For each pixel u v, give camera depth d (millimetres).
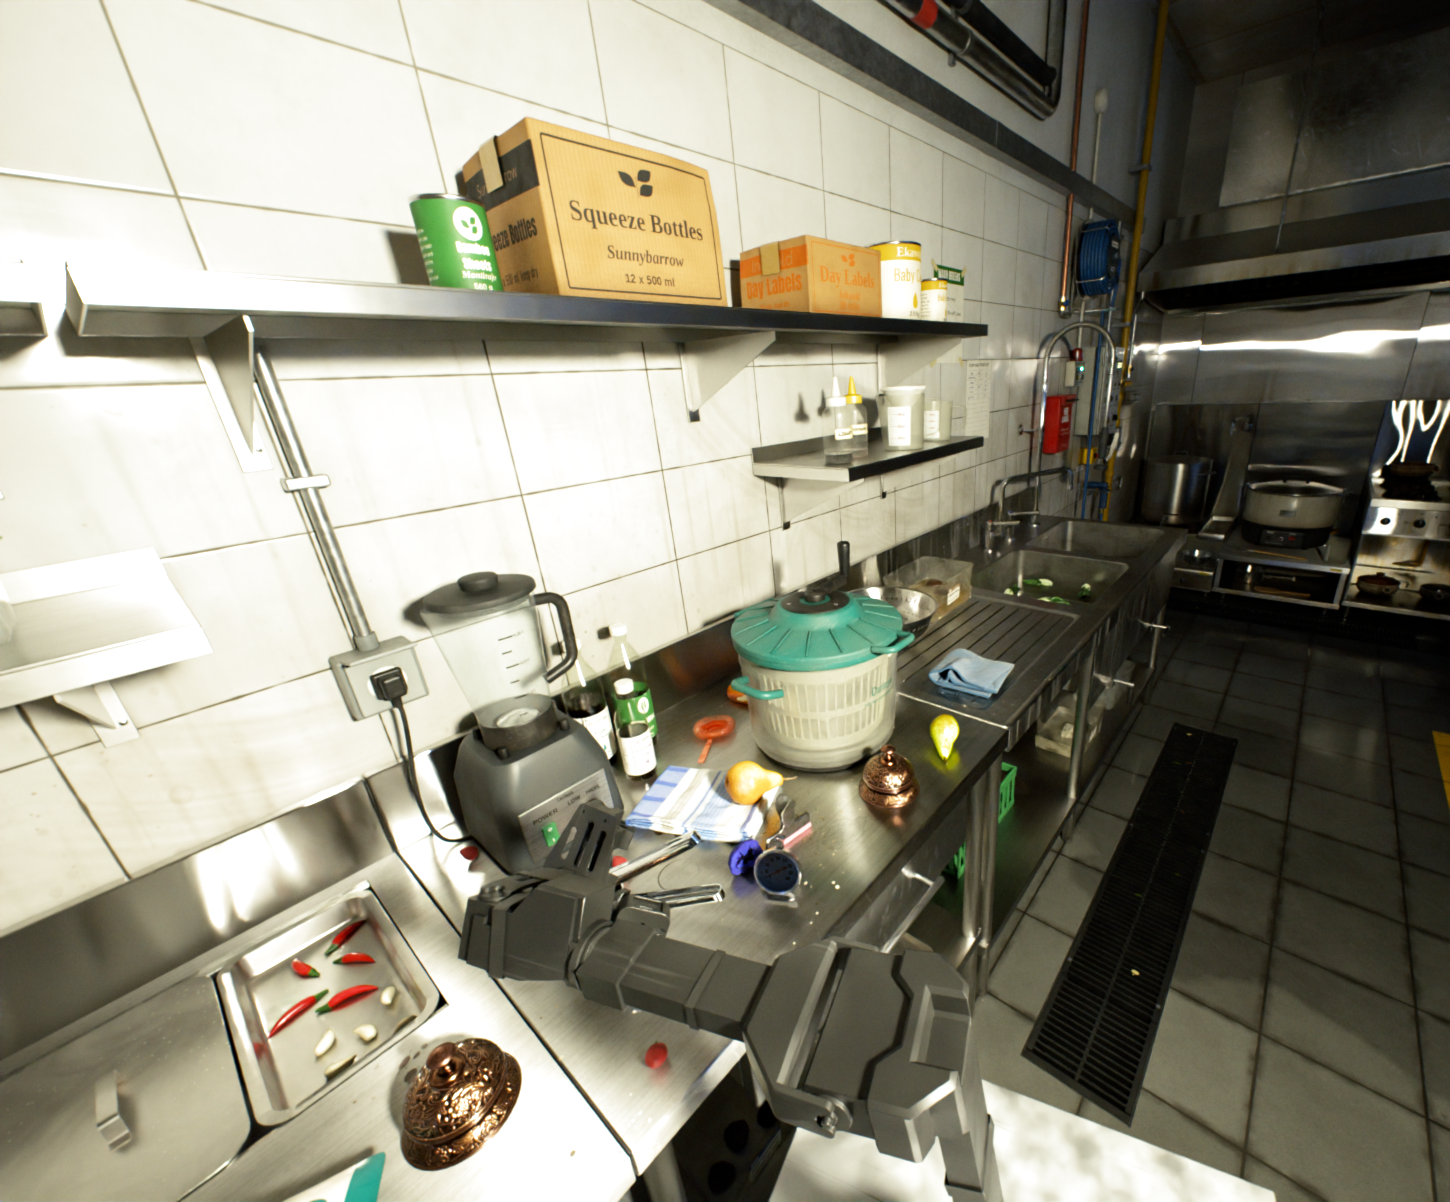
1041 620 1744
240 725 814
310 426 811
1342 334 3754
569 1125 599
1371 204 3171
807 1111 323
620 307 812
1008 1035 1483
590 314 782
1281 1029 1462
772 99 1299
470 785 905
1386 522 3169
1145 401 4361
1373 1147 1236
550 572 1112
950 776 1083
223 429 748
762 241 1351
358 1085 645
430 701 994
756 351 1119
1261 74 3614
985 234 2117
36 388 635
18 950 683
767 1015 363
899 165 1675
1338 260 2967
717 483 1383
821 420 1624
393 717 956
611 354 1124
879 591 1730
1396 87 2930
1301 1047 1422
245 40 702
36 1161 595
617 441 1167
